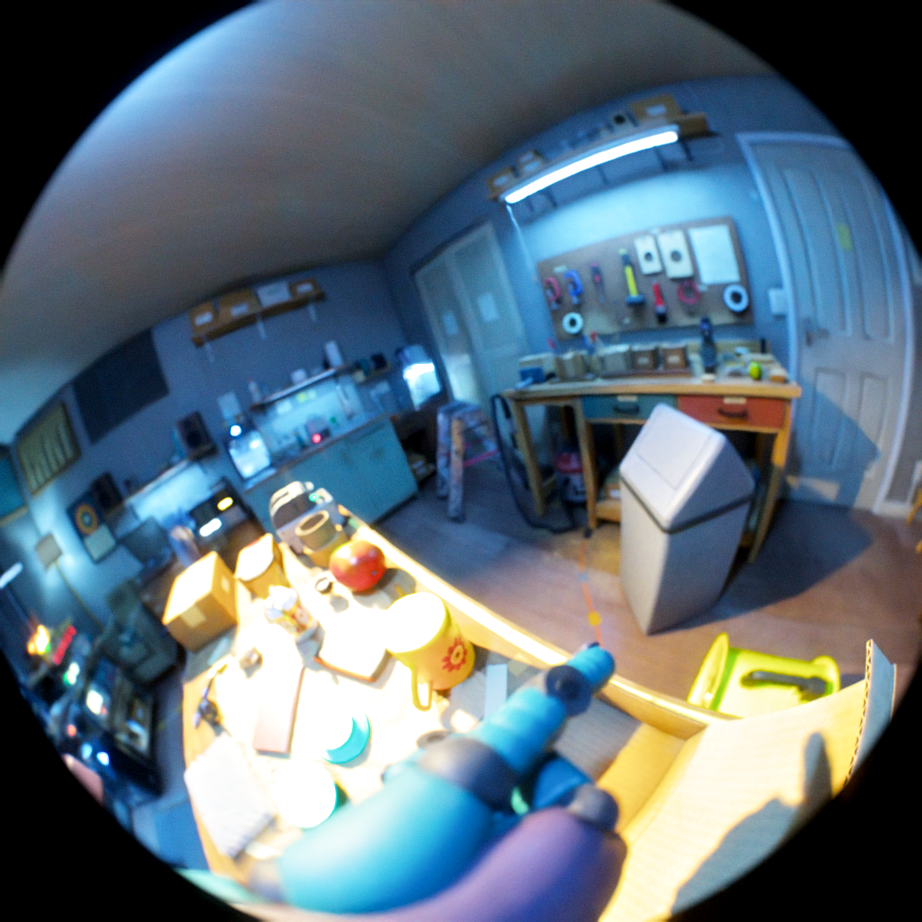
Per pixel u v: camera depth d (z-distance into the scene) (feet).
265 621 1.465
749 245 2.150
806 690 0.566
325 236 5.413
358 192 4.111
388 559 1.805
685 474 2.035
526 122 2.807
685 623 2.746
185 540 2.243
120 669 2.021
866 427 1.483
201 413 5.555
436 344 8.911
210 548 4.880
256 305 5.600
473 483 8.508
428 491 8.958
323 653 1.118
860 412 1.554
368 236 6.427
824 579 1.713
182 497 5.305
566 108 2.323
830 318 1.557
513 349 6.873
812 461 2.661
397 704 0.869
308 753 0.655
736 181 1.620
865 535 1.428
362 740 0.709
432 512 7.723
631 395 3.448
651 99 1.301
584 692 0.186
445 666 0.858
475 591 4.766
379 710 0.850
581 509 5.826
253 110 1.018
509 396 4.966
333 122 1.918
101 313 2.072
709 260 2.784
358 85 1.356
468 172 4.487
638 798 0.318
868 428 1.445
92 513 3.178
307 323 7.261
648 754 0.434
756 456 3.437
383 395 9.321
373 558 1.520
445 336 8.513
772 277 2.125
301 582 1.799
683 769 0.272
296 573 1.922
